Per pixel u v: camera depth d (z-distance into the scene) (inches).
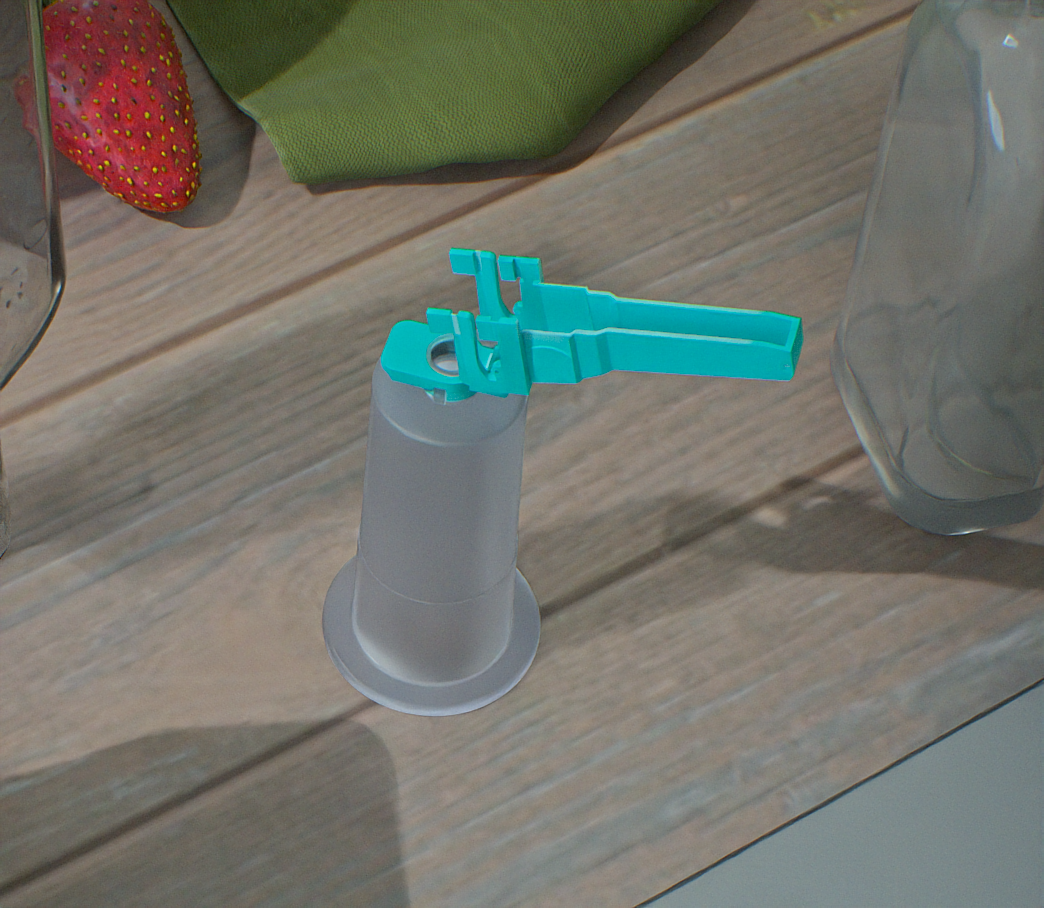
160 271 18.67
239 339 18.37
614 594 17.35
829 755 16.76
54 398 18.12
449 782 16.65
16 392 18.14
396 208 18.97
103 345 18.34
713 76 19.62
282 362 18.28
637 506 17.69
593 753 16.76
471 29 19.29
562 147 19.02
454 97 18.85
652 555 17.50
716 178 19.13
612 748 16.78
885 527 17.62
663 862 16.38
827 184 19.11
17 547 17.51
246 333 18.40
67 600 17.31
